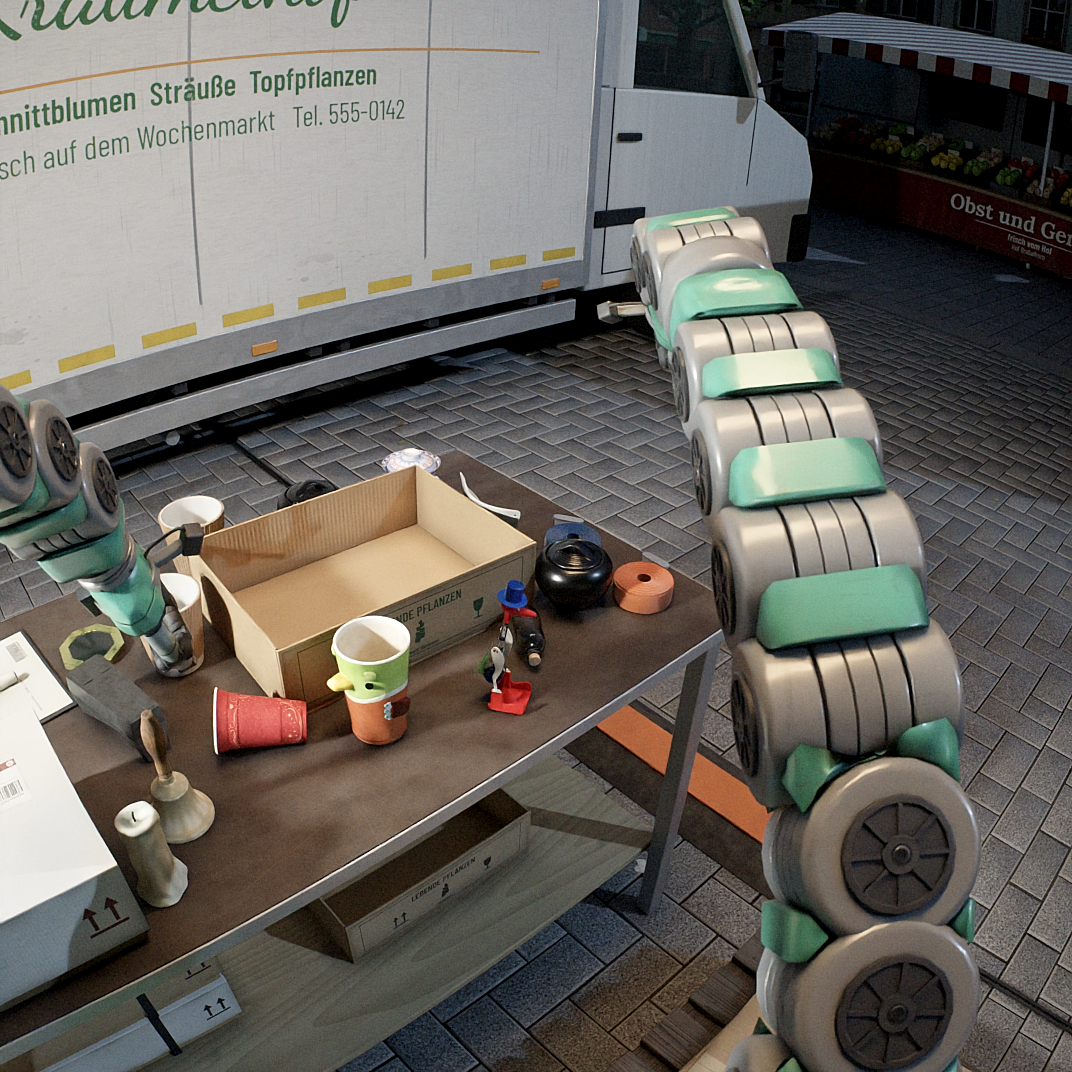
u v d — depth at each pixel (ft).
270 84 8.055
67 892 2.091
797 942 1.163
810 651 1.332
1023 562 9.700
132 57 6.838
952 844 1.140
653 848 5.170
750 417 1.525
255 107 8.075
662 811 4.971
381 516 4.525
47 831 2.255
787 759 1.254
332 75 8.505
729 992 4.498
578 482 10.758
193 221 8.215
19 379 7.536
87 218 7.348
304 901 2.708
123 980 2.265
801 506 1.439
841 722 1.256
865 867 1.146
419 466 4.783
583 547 4.012
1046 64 23.510
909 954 1.089
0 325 7.145
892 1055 1.043
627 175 12.798
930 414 13.686
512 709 3.488
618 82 11.797
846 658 1.300
